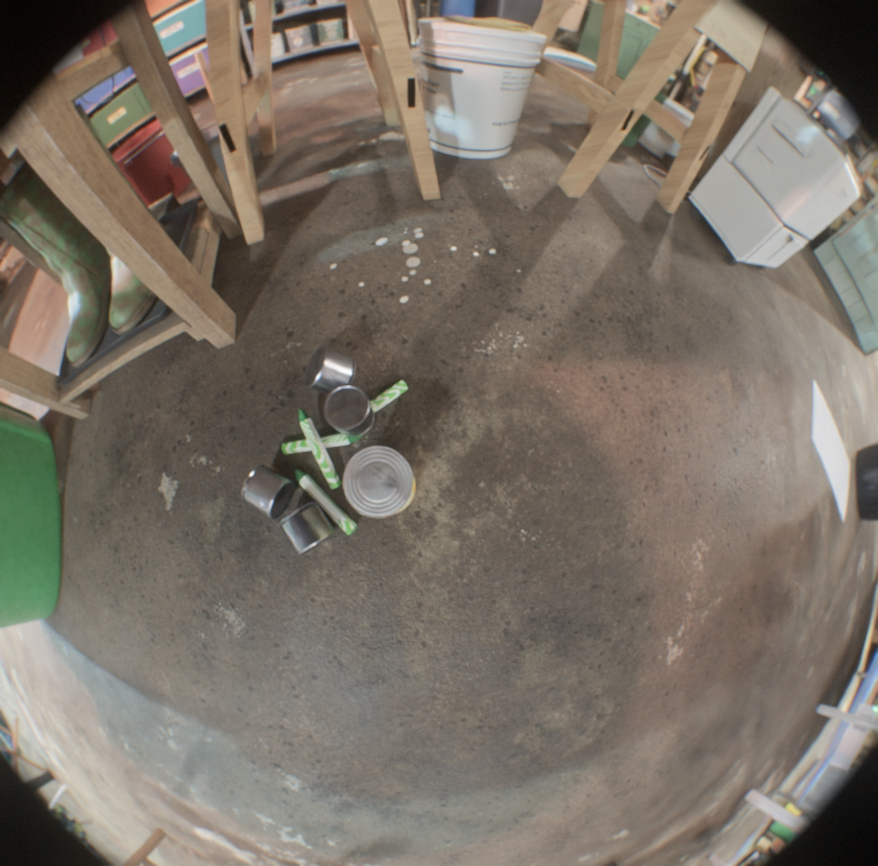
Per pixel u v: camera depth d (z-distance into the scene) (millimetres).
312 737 334
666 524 427
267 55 269
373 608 388
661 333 500
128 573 363
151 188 448
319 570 395
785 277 649
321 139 600
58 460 387
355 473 324
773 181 268
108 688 290
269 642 367
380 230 514
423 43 297
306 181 549
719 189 451
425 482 426
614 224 561
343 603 387
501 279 499
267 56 272
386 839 274
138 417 422
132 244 192
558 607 397
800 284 670
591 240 539
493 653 381
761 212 363
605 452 446
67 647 288
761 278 606
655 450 451
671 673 371
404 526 413
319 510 378
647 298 517
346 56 910
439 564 405
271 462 421
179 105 177
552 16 235
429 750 340
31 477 284
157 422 422
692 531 426
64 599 320
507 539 415
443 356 464
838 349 628
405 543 409
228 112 216
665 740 334
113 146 763
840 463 488
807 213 243
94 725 237
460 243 513
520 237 525
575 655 382
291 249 500
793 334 570
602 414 458
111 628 331
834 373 578
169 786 238
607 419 457
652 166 665
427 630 385
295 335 462
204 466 413
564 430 449
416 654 377
